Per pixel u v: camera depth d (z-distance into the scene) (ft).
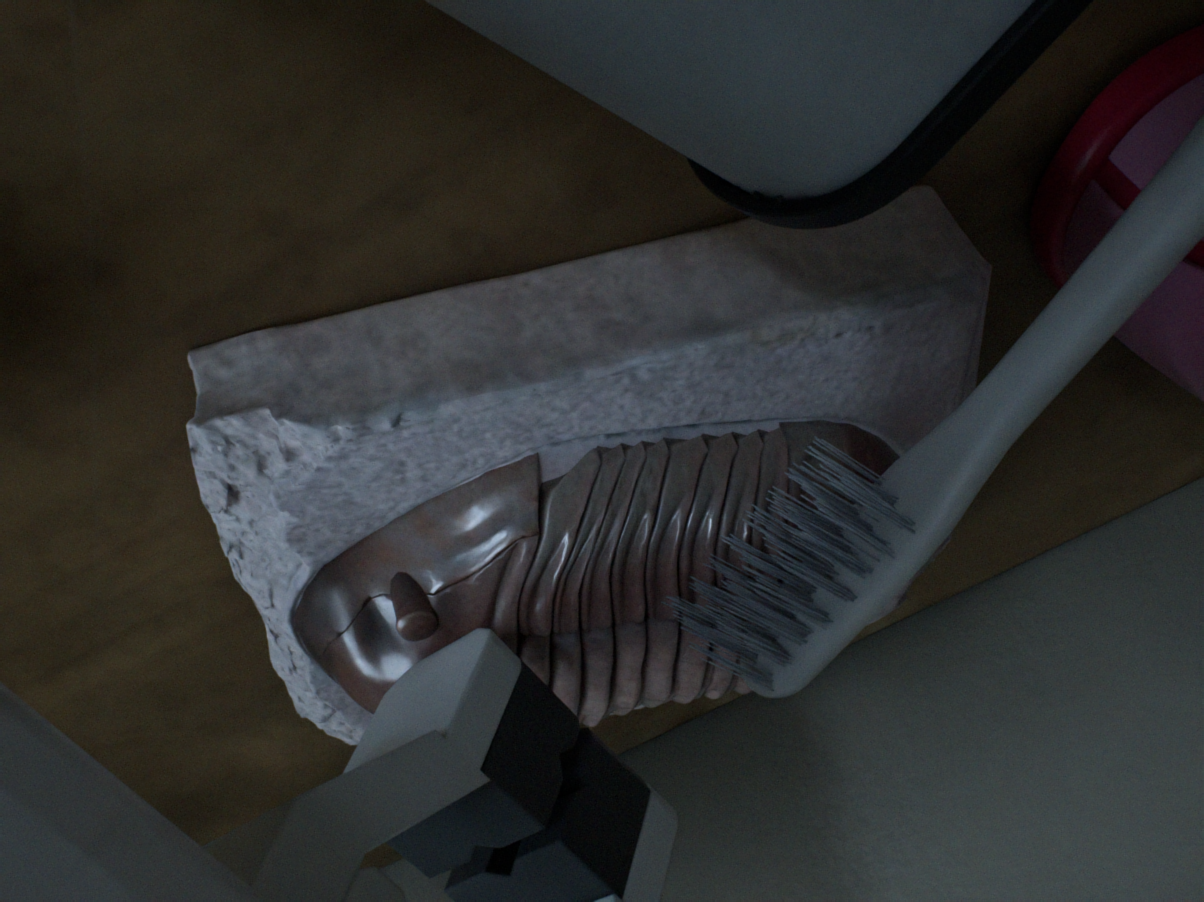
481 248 0.496
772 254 0.502
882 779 0.742
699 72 0.295
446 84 0.442
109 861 0.278
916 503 0.464
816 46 0.294
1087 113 0.512
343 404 0.468
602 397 0.476
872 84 0.304
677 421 0.496
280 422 0.463
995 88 0.306
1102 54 0.502
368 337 0.491
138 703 0.650
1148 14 0.494
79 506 0.542
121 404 0.508
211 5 0.403
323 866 0.348
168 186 0.444
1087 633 0.736
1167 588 0.730
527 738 0.437
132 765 0.687
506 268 0.506
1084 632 0.737
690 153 0.341
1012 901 0.679
